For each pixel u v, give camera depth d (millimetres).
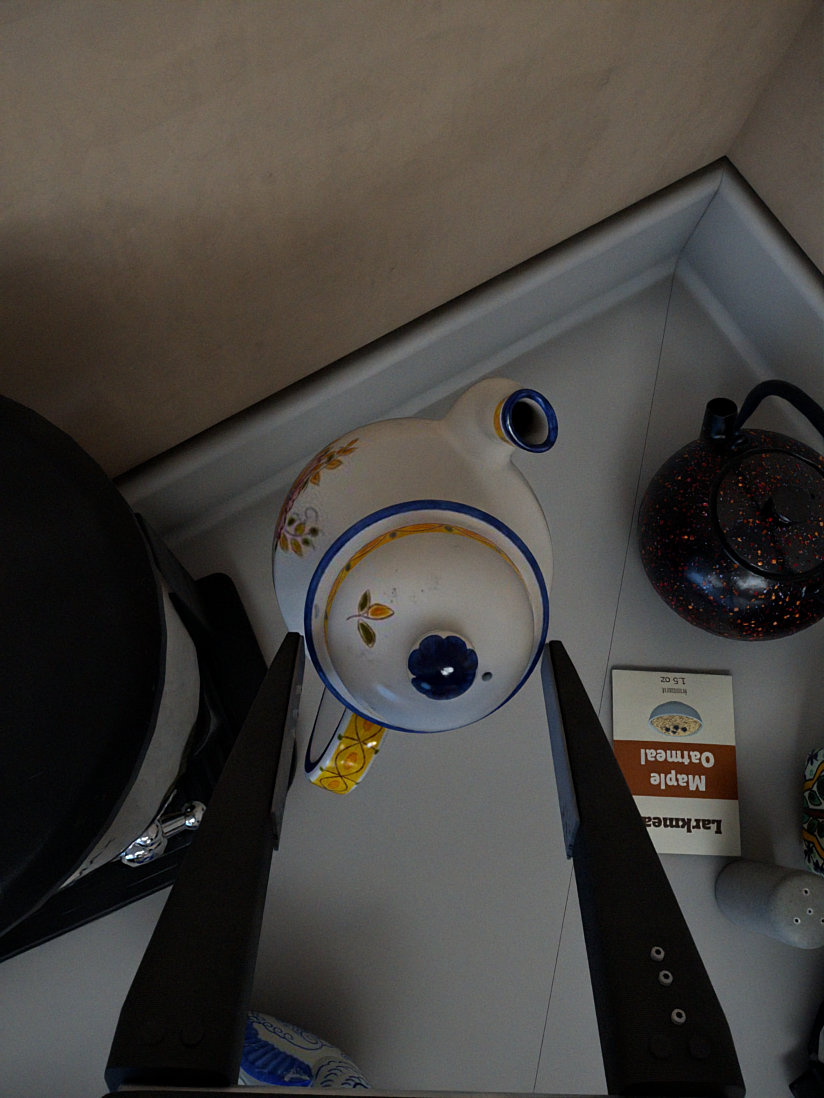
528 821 639
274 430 615
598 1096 167
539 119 494
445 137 460
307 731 648
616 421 728
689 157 652
